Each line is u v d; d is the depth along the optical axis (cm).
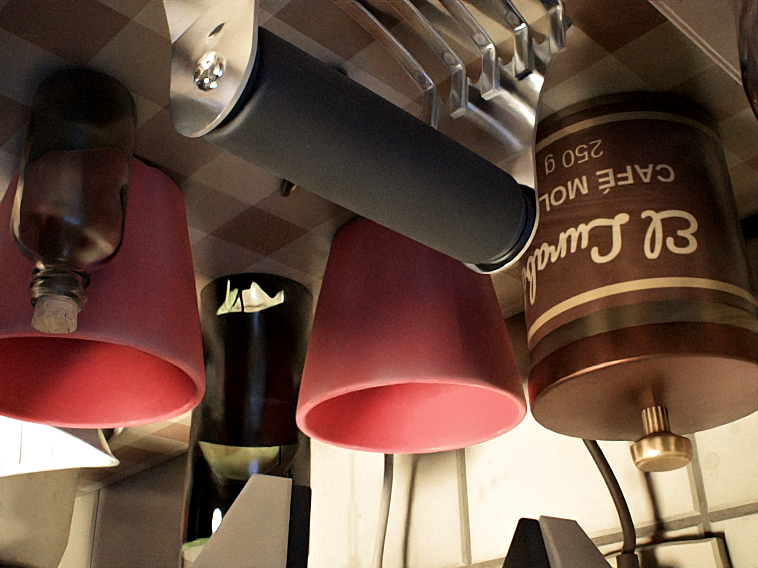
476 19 34.8
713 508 45.0
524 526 9.0
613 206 36.4
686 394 35.6
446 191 26.4
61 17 34.1
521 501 53.2
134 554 80.7
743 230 47.8
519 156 30.1
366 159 24.4
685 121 38.4
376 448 49.1
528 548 8.7
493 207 27.7
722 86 38.7
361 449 48.8
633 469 48.7
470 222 27.4
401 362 40.7
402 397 50.2
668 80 38.3
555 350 35.6
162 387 44.0
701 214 36.3
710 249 35.6
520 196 28.7
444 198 26.4
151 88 37.7
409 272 43.4
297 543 8.1
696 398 36.1
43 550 65.7
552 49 31.2
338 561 62.4
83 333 35.4
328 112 23.4
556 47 31.1
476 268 30.0
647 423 36.6
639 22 35.2
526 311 39.0
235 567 7.5
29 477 65.5
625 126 37.8
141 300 37.5
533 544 8.8
